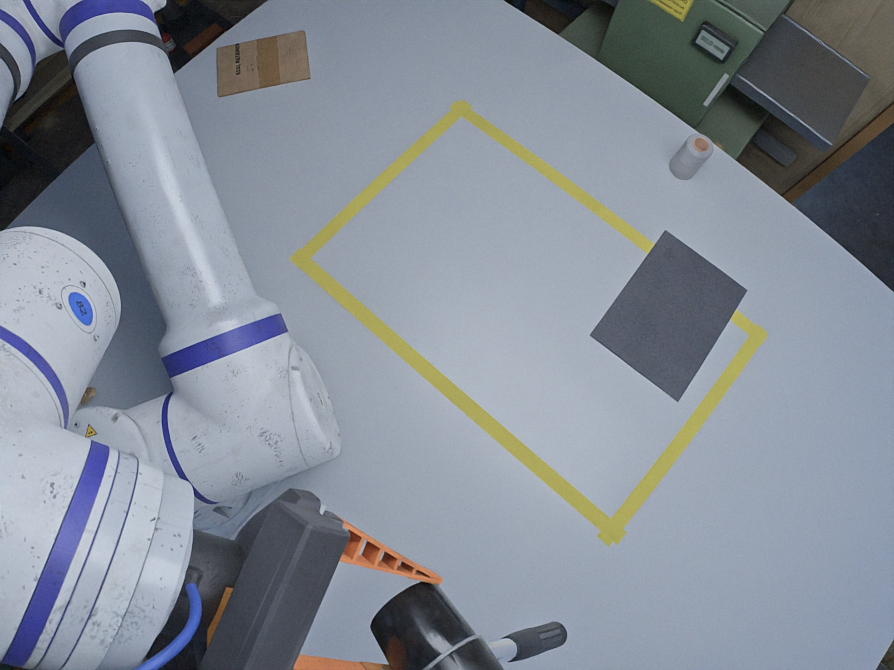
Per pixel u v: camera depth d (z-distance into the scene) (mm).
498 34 1031
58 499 159
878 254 1919
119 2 486
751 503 796
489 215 920
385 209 921
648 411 834
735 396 841
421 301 878
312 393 582
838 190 1992
